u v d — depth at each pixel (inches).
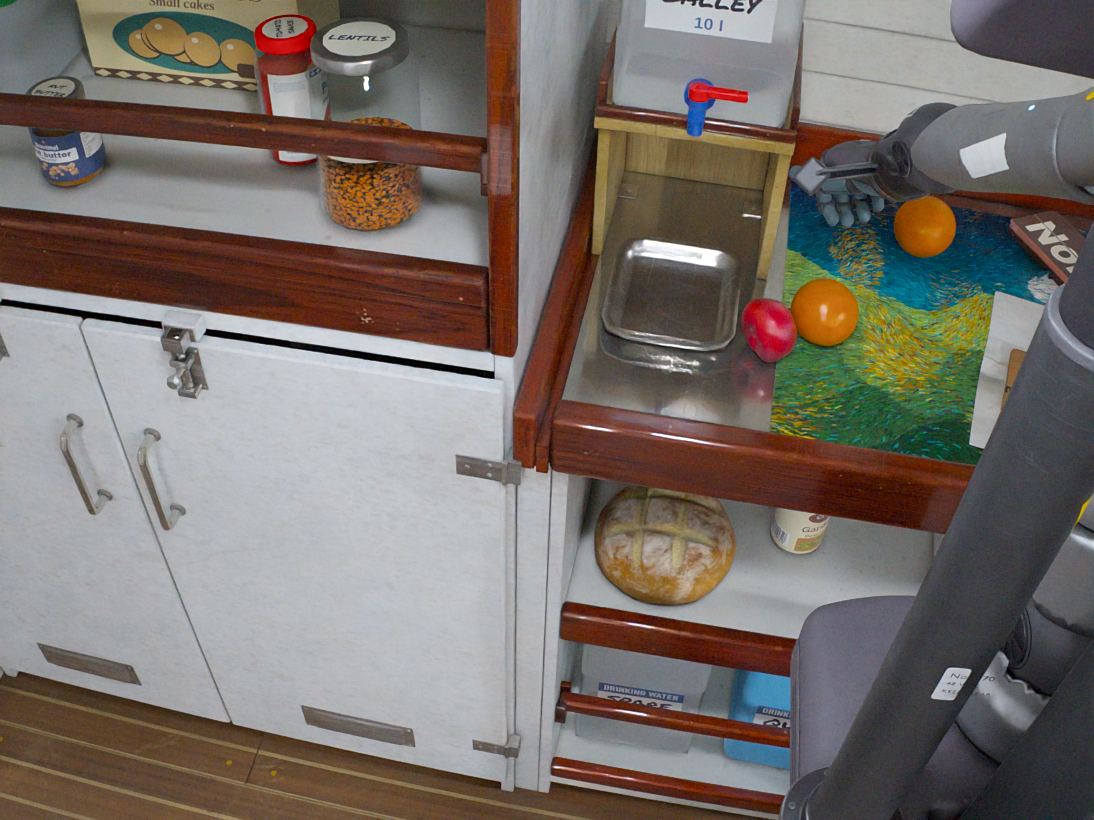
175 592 61.19
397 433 47.20
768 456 43.91
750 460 44.21
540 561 53.78
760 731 64.00
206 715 72.29
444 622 57.30
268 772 73.28
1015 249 55.43
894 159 36.31
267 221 46.19
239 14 50.07
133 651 67.74
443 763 69.79
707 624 56.27
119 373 48.10
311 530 53.73
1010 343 50.55
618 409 45.25
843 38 54.01
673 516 57.59
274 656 63.97
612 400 47.73
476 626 56.95
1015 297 52.81
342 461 49.34
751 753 70.10
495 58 34.19
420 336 43.70
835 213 44.69
